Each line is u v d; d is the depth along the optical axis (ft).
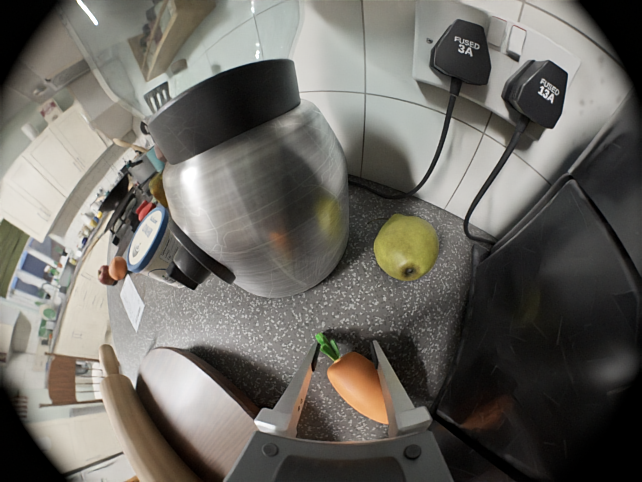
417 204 0.704
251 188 0.214
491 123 0.235
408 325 0.437
